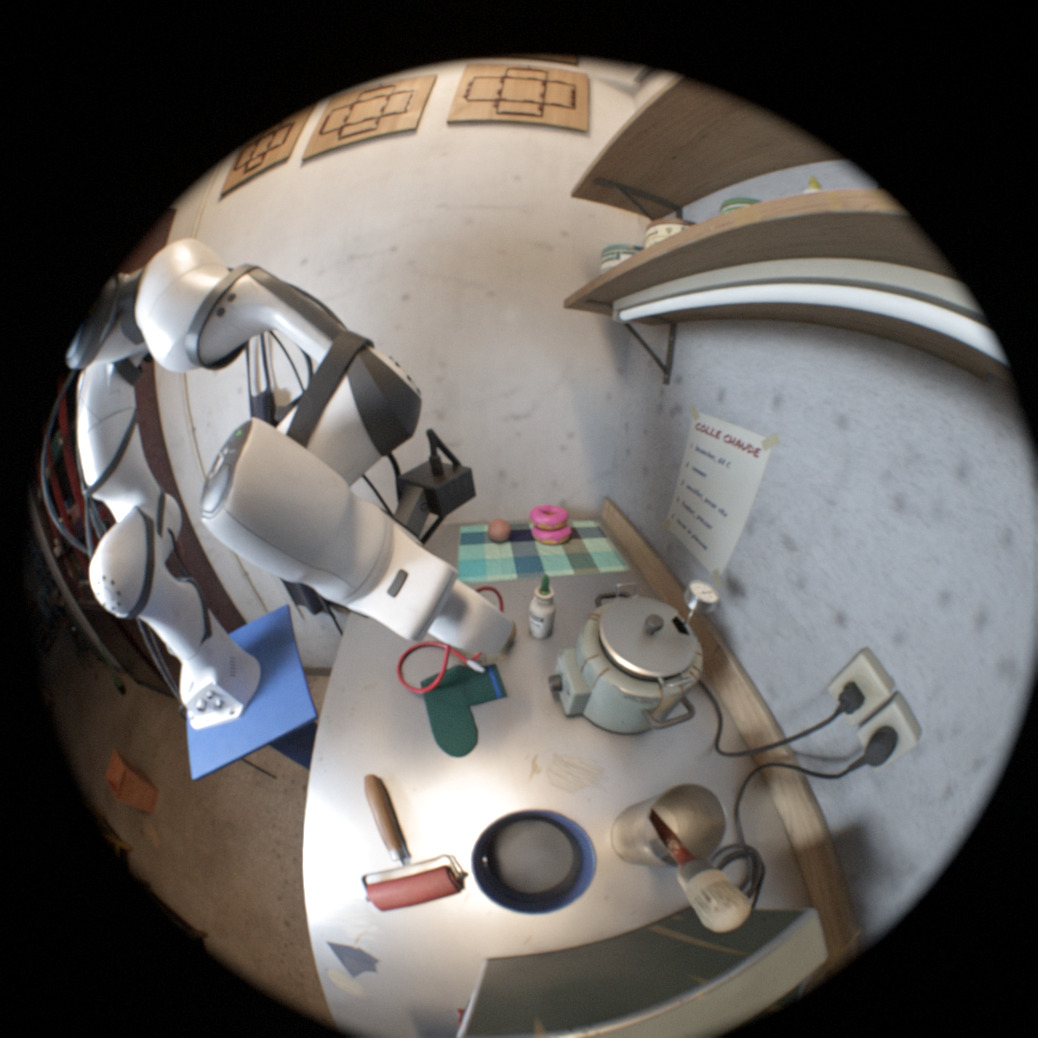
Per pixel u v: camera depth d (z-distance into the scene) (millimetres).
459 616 241
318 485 145
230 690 292
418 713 387
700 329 376
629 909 164
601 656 351
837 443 204
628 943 107
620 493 820
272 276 89
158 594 164
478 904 173
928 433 78
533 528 782
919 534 114
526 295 520
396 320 497
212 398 416
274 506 119
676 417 519
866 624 184
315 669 1182
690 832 220
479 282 479
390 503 793
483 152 192
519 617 566
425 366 590
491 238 402
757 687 356
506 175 265
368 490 753
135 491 123
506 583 645
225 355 131
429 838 239
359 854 196
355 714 365
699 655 353
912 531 123
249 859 336
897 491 136
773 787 257
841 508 217
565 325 582
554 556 736
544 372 655
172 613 195
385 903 134
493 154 202
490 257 439
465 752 344
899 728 96
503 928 147
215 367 117
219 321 80
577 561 724
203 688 248
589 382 687
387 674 435
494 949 119
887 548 158
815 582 264
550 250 443
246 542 115
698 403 445
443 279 456
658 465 614
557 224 391
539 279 495
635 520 749
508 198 323
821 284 76
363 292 424
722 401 385
